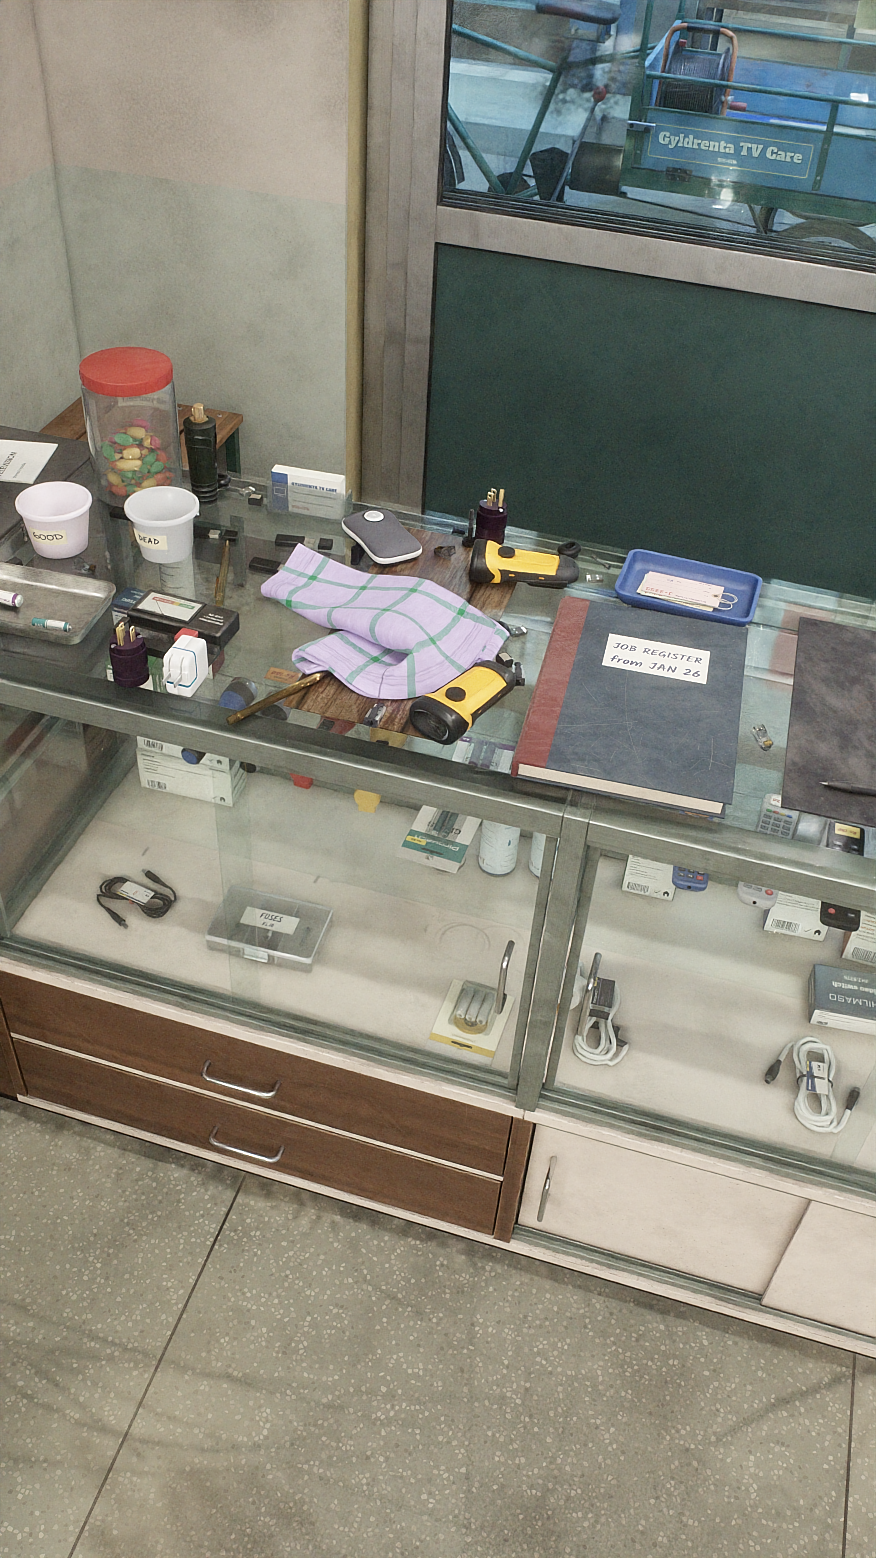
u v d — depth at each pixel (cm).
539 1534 154.2
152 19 235.6
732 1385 169.3
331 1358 169.3
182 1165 189.8
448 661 132.5
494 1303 176.3
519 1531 154.4
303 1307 174.4
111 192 260.3
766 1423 165.7
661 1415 165.9
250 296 266.5
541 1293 177.8
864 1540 155.4
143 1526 152.4
